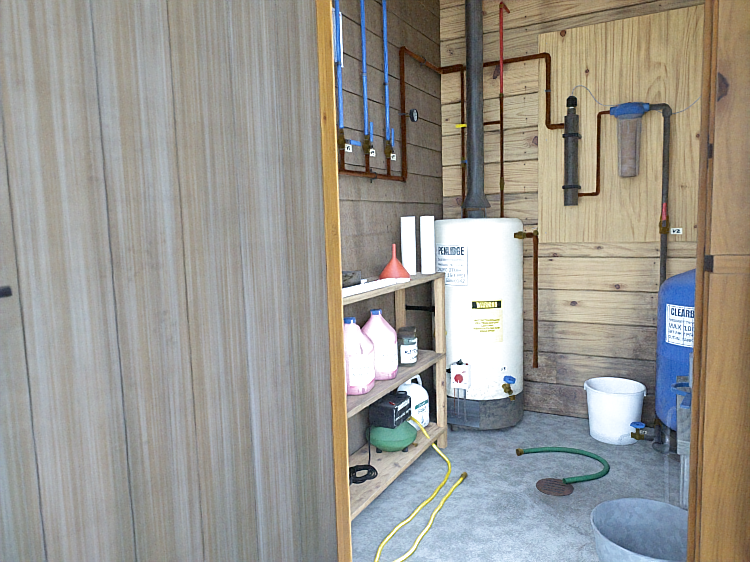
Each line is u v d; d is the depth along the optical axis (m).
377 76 2.365
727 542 1.015
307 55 1.293
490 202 2.919
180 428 1.021
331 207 1.470
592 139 2.635
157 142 0.960
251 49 1.141
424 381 2.889
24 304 0.786
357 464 2.132
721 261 0.972
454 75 2.937
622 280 2.657
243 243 1.140
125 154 0.910
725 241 0.966
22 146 0.777
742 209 0.949
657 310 2.600
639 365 2.662
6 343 0.767
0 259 0.758
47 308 0.813
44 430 0.815
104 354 0.890
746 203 0.945
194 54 1.021
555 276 2.803
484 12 2.827
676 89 2.451
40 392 0.808
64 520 0.844
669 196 2.509
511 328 2.579
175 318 1.004
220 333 1.095
